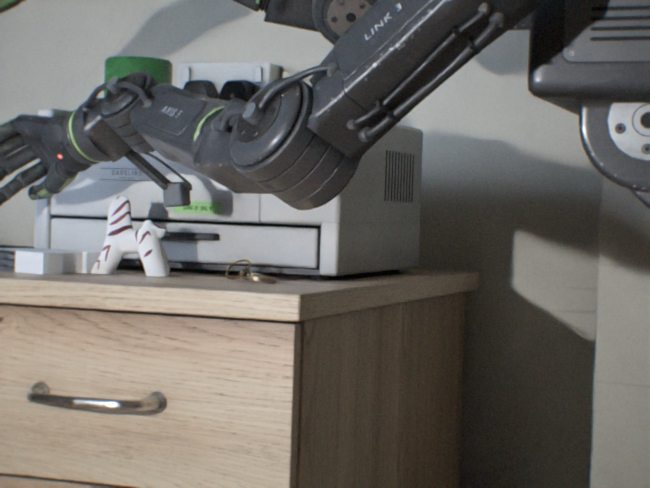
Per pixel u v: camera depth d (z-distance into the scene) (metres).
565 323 1.859
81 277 1.421
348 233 1.526
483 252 1.897
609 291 1.681
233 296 1.283
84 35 2.108
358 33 1.117
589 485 1.851
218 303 1.289
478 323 1.901
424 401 1.690
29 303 1.360
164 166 1.571
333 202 1.498
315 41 1.979
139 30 2.076
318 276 1.525
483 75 1.894
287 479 1.288
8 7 1.564
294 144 1.110
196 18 2.043
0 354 1.395
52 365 1.374
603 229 1.682
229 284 1.383
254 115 1.128
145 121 1.323
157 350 1.334
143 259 1.484
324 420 1.363
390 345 1.553
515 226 1.881
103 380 1.355
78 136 1.409
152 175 1.449
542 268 1.869
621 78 1.123
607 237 1.681
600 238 1.684
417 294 1.609
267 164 1.116
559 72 1.139
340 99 1.097
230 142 1.159
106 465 1.354
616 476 1.681
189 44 2.048
